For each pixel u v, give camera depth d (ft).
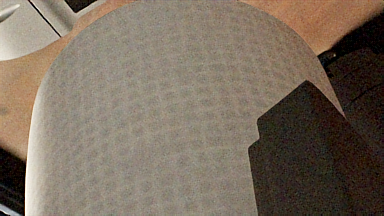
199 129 0.270
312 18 1.405
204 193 0.250
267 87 0.293
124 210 0.254
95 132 0.286
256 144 0.206
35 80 1.303
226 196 0.249
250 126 0.273
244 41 0.311
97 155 0.278
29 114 1.340
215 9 0.323
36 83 1.307
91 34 0.327
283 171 0.174
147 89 0.289
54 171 0.293
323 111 0.194
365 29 1.460
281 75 0.303
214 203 0.247
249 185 0.253
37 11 1.084
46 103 0.328
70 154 0.289
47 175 0.297
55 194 0.284
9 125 1.341
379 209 0.166
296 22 1.400
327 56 1.457
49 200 0.286
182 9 0.320
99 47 0.319
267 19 0.334
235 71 0.295
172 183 0.255
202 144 0.265
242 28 0.318
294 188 0.165
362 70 1.386
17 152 1.381
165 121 0.275
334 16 1.418
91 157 0.279
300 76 0.311
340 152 0.173
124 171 0.266
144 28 0.315
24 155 1.390
